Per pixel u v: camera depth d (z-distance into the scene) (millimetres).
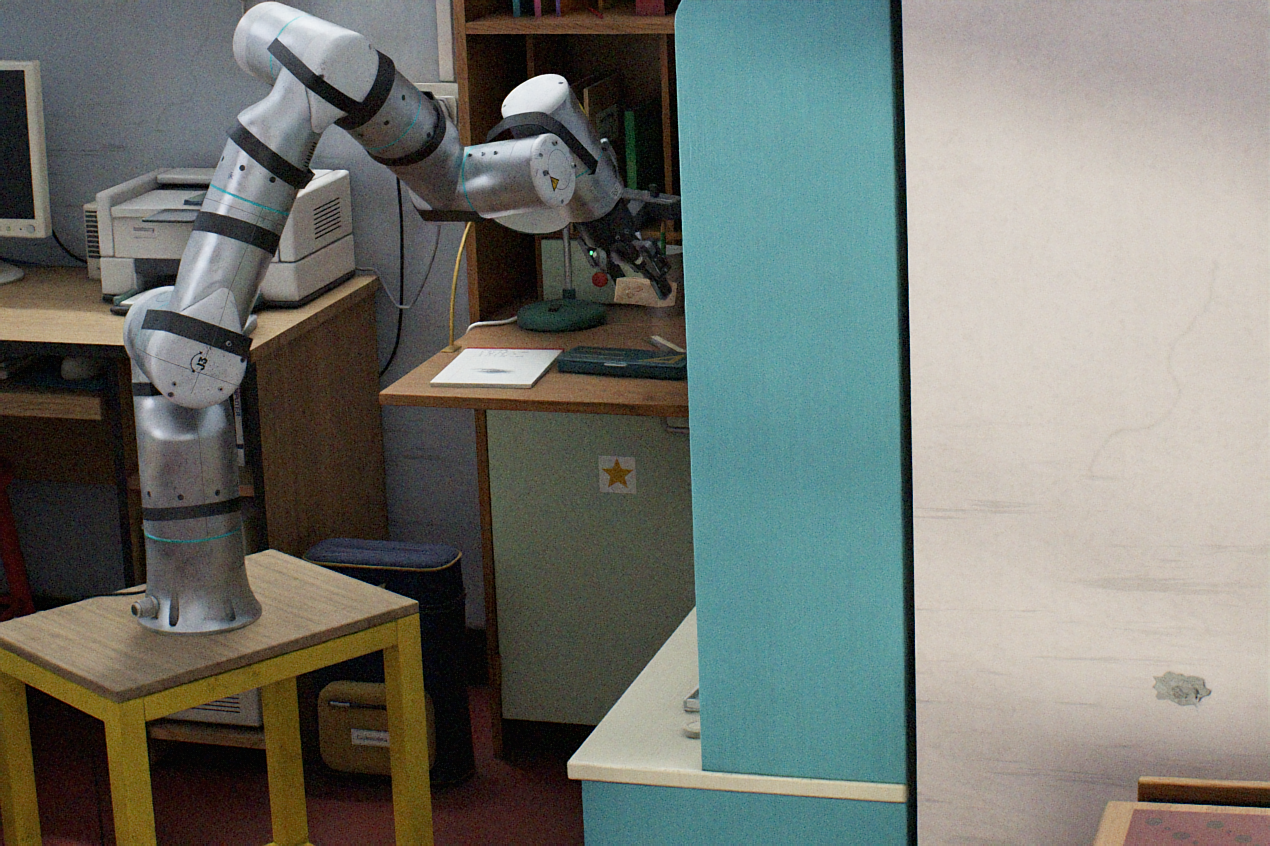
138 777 3230
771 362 2589
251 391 4228
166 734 4377
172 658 3312
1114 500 2501
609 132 4449
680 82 2573
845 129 2534
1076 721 2543
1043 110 2467
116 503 4927
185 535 3393
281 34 3366
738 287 2587
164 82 4771
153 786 4333
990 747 2571
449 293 4676
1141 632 2512
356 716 4288
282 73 3347
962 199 2500
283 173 3322
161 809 4238
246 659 3326
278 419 4301
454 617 4281
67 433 4884
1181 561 2491
